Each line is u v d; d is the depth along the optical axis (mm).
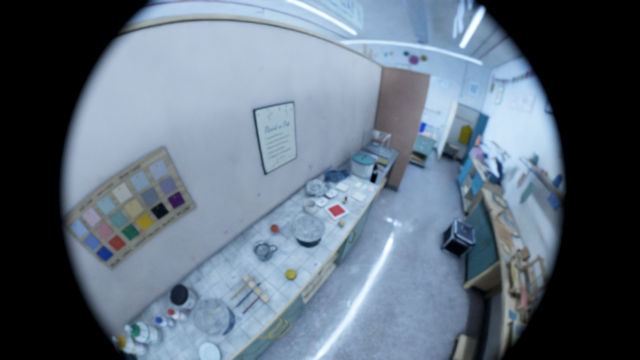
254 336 537
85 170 181
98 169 233
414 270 1599
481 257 1189
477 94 2762
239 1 1286
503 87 1492
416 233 2047
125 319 326
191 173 610
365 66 1436
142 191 421
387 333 1074
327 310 1329
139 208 420
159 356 288
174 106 422
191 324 511
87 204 202
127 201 368
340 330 1156
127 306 360
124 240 371
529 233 723
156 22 162
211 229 818
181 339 425
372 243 1968
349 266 1726
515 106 1166
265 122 832
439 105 3928
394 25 2187
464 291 1214
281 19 2398
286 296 723
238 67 551
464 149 4029
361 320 1221
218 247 906
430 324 1040
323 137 1396
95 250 233
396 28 2325
